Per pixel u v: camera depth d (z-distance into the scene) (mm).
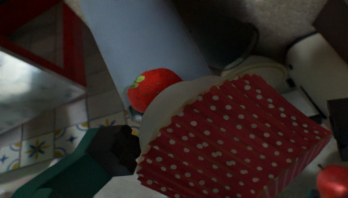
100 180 113
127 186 700
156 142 103
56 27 1177
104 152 106
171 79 136
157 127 106
